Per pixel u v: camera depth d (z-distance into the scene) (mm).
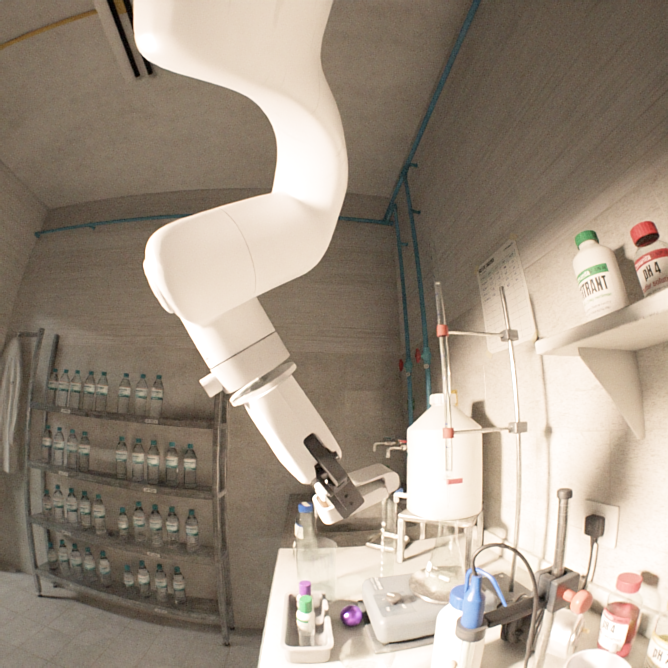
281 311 1626
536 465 576
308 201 192
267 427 241
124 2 471
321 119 116
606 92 298
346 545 784
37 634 602
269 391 241
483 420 821
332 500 278
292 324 1617
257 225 177
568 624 237
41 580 991
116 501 1250
